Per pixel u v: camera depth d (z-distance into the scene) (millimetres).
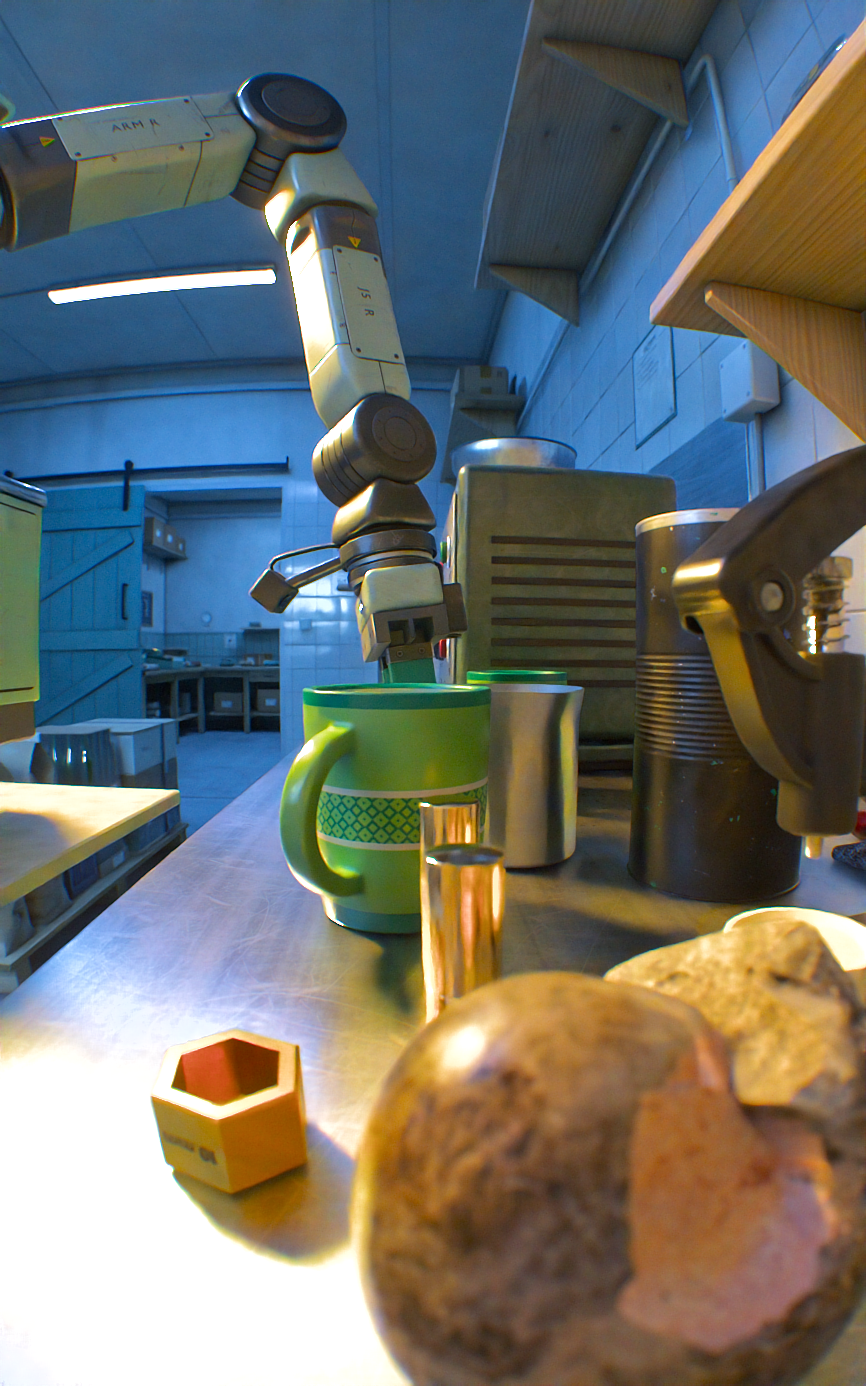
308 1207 123
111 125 332
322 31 1416
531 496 687
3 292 2642
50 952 1800
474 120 1884
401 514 437
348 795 274
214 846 403
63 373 3763
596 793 584
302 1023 205
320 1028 202
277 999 220
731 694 179
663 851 332
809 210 414
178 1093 129
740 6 641
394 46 1508
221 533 7918
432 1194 61
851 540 640
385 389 446
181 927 276
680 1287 54
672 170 997
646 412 1241
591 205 1309
